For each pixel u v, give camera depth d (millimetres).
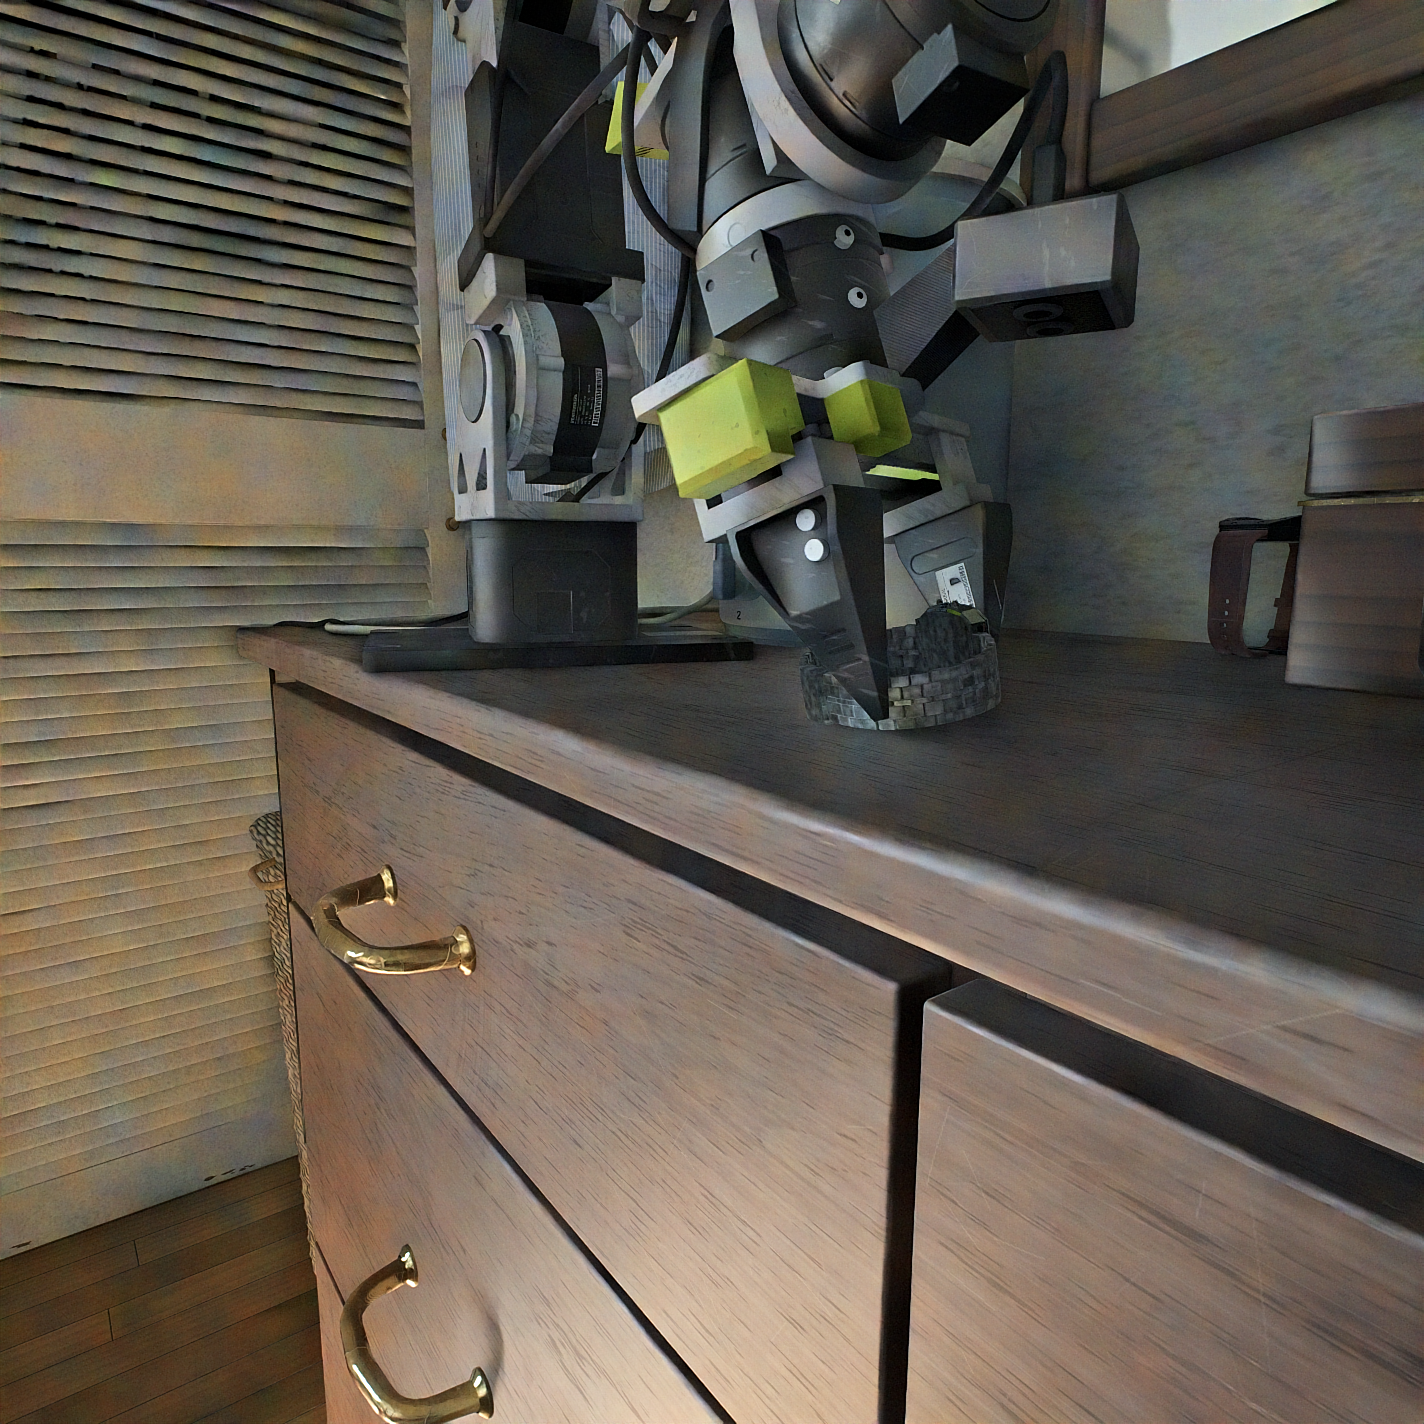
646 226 896
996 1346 181
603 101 437
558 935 319
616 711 306
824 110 243
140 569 1182
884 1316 207
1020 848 164
